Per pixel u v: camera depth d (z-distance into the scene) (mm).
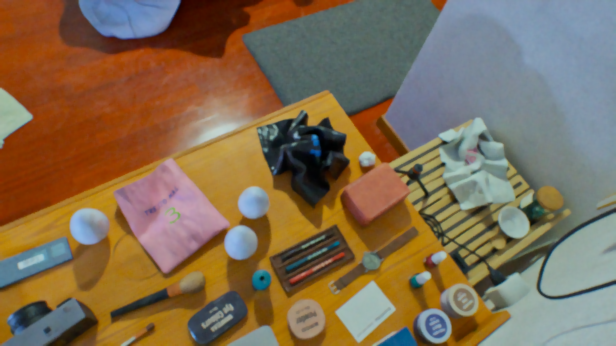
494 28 1196
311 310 767
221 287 775
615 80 980
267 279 742
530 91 1184
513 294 882
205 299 761
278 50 1994
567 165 1186
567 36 1031
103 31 1877
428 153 1295
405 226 893
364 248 855
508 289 885
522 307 809
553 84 1116
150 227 799
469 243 1179
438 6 2363
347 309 794
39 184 1551
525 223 1209
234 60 1955
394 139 1851
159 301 747
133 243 784
